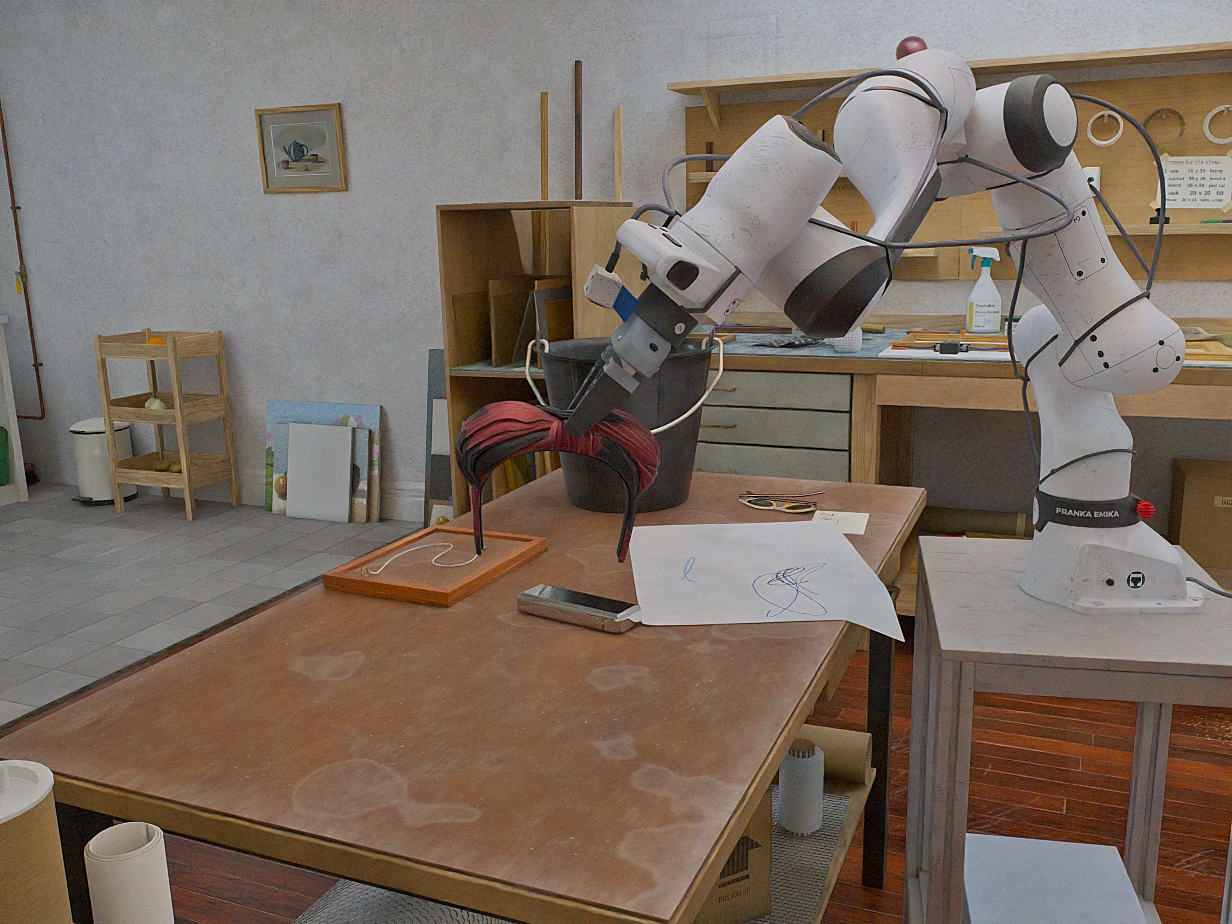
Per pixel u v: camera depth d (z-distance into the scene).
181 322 4.906
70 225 5.043
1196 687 1.234
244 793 0.922
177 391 4.566
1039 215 1.290
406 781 0.936
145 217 4.857
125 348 4.634
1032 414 3.567
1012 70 3.314
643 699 1.087
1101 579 1.392
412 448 4.559
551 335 3.606
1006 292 3.518
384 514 4.662
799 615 1.303
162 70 4.648
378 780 0.939
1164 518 3.478
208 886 2.073
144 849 0.718
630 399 1.708
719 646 1.217
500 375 3.543
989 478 3.664
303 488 4.680
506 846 0.835
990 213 3.470
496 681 1.137
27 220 5.143
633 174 3.926
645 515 1.767
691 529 1.676
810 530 1.656
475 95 4.103
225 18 4.467
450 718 1.054
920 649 1.734
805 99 3.618
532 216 4.076
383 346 4.507
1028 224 1.302
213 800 0.912
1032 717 2.694
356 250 4.458
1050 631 1.326
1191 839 2.157
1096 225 1.304
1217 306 3.293
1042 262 1.317
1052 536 1.422
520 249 4.018
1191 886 2.008
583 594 1.323
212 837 0.901
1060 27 3.298
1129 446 1.385
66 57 4.839
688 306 0.926
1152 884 1.741
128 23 4.665
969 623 1.357
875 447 2.992
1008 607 1.409
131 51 4.691
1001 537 3.361
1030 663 1.265
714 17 3.695
